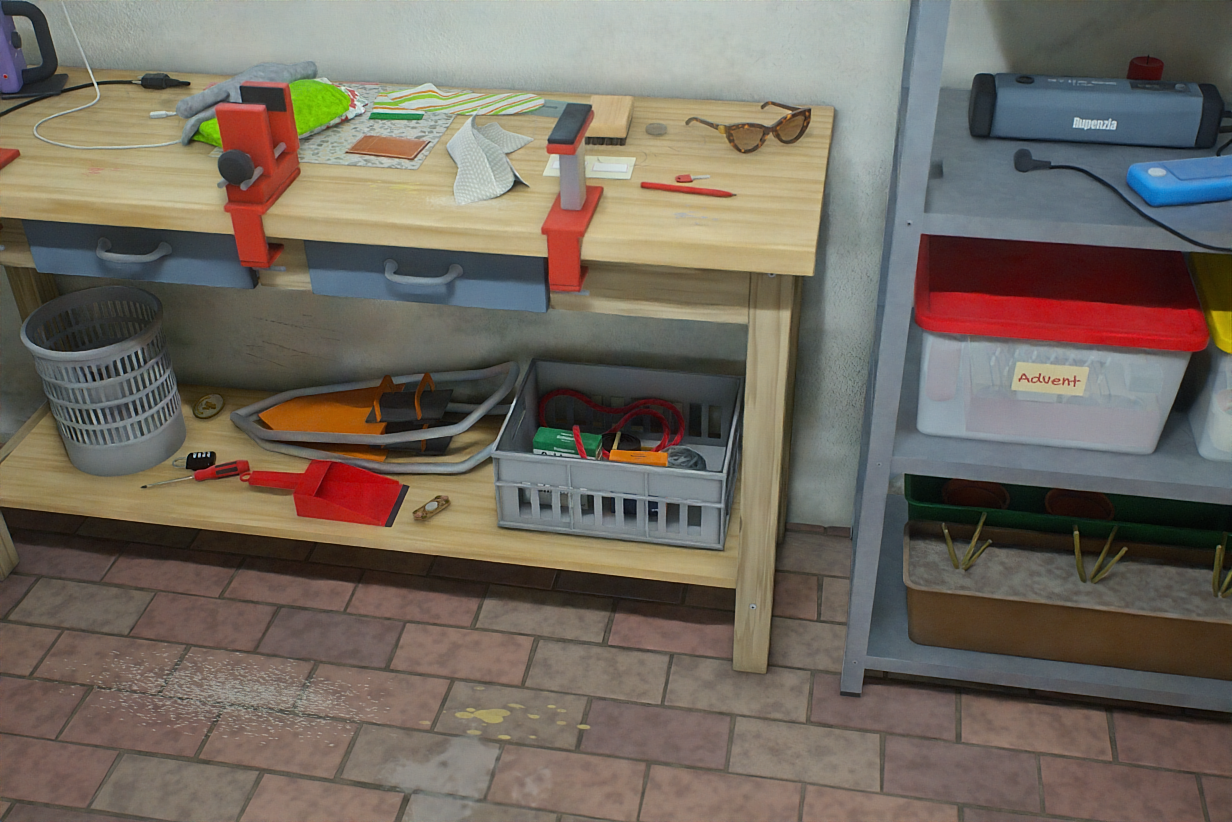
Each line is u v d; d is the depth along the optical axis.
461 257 1.908
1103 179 1.795
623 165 1.955
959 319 1.851
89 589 2.523
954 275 1.961
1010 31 2.018
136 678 2.331
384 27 2.201
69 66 2.354
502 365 2.475
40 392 2.834
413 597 2.487
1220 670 2.121
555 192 1.888
